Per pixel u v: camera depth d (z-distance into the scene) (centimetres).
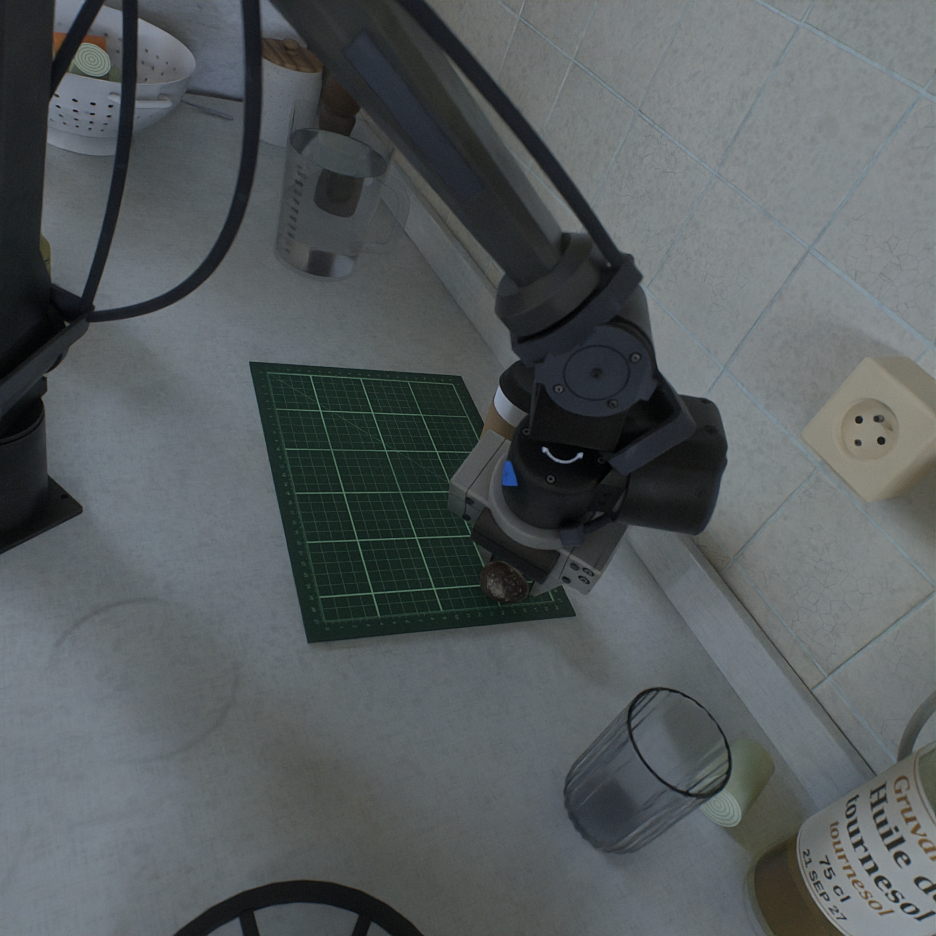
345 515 59.4
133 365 63.9
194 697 45.3
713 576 61.7
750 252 57.2
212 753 43.3
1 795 38.3
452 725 49.7
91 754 41.1
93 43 80.9
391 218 100.3
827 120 51.2
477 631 55.9
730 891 47.9
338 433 66.0
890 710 51.2
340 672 49.7
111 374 62.3
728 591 61.0
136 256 75.1
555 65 73.8
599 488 39.8
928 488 47.8
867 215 49.5
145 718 43.4
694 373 62.7
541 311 32.9
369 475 63.6
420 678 51.4
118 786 40.4
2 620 44.7
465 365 80.9
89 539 50.5
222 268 78.7
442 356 80.7
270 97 99.4
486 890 43.0
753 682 58.6
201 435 60.7
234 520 55.7
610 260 32.6
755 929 46.7
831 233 51.7
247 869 39.7
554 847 46.1
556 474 39.5
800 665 56.8
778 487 57.0
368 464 64.5
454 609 56.4
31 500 48.0
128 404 60.5
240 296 76.2
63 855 37.4
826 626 54.7
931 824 37.1
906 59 46.7
